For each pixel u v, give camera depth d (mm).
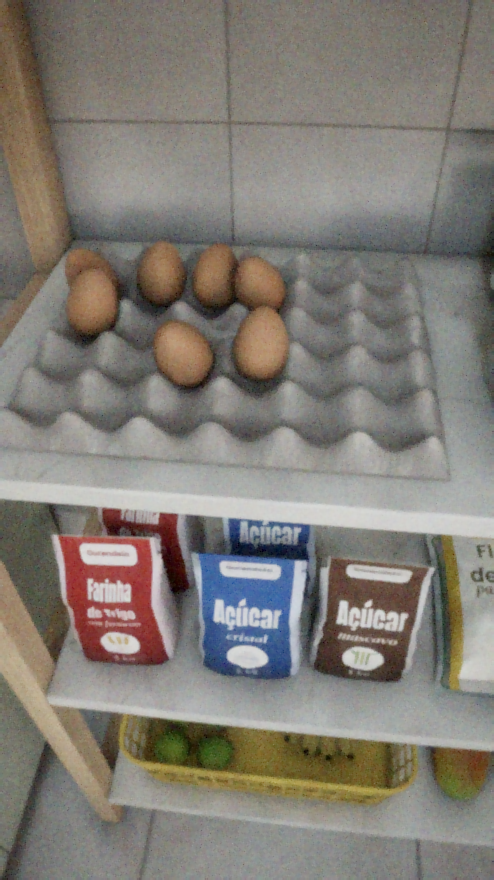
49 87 560
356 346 470
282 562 569
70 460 423
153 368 485
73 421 419
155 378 447
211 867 981
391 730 636
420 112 541
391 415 441
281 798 930
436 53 507
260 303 513
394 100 537
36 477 412
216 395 443
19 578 881
